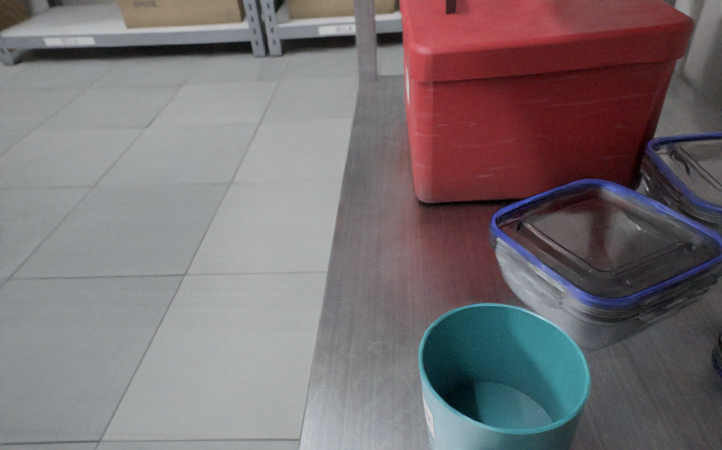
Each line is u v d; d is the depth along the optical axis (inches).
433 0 28.51
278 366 29.37
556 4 25.69
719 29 35.81
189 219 42.12
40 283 37.11
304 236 39.04
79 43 74.78
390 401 17.72
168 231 40.97
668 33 21.80
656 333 19.30
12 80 72.32
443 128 24.51
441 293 21.68
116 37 73.91
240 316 32.78
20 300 35.84
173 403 28.03
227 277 35.93
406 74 31.77
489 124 24.34
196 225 41.35
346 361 19.21
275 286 34.78
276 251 37.83
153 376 29.60
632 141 24.64
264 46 73.53
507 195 26.45
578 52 22.26
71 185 48.05
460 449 14.16
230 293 34.58
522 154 25.15
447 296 21.51
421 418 17.13
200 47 79.65
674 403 17.06
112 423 27.43
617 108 23.77
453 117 24.20
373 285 22.38
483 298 21.27
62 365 30.88
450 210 26.44
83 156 52.67
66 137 56.59
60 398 29.02
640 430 16.40
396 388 18.11
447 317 16.06
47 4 89.25
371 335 20.12
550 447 13.45
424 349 15.25
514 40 22.23
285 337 31.06
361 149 32.52
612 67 22.78
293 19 73.08
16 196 47.12
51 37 74.67
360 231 25.60
